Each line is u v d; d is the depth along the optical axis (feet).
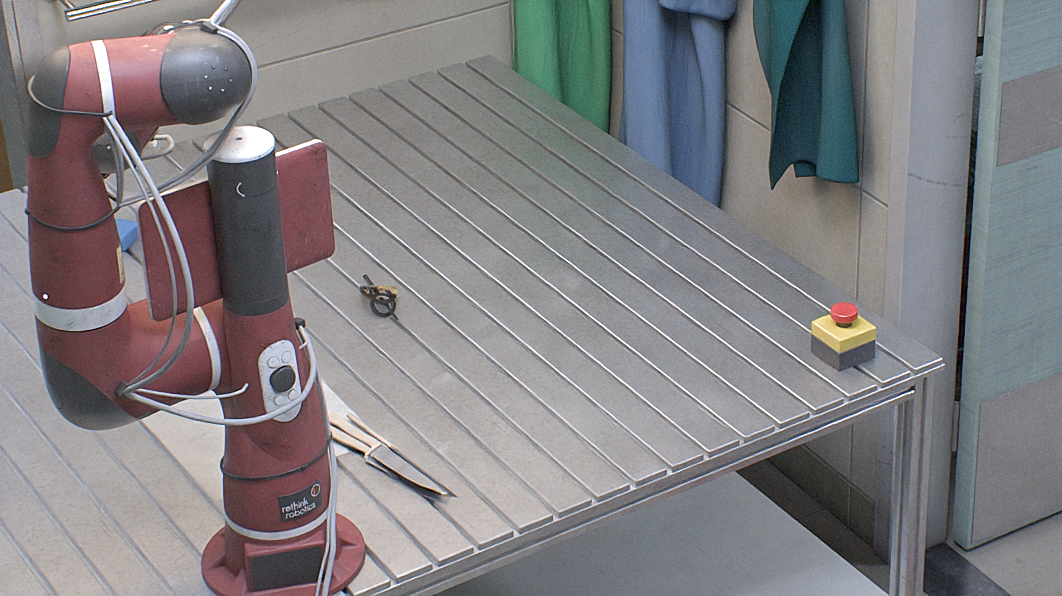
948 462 13.557
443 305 11.738
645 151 13.678
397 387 11.088
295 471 9.517
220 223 9.031
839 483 13.921
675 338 11.419
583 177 12.907
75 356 8.998
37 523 10.209
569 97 15.025
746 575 12.375
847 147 12.505
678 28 13.596
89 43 8.520
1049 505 13.958
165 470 10.534
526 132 13.410
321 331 11.545
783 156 12.944
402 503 10.272
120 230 12.294
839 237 13.169
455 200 12.704
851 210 12.986
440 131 13.438
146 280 9.037
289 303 9.303
